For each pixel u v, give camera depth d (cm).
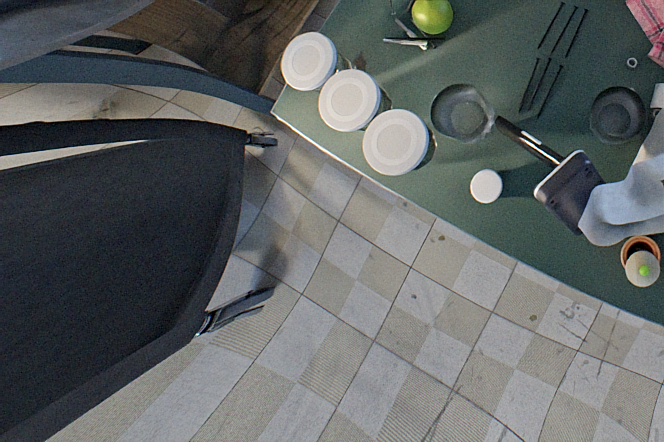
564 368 121.6
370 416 117.3
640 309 61.2
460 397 117.9
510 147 69.7
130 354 110.0
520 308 129.0
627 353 123.5
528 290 131.1
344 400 118.5
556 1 79.0
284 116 70.9
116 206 120.7
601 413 116.8
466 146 69.7
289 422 118.4
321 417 118.0
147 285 113.9
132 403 123.2
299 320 124.9
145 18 128.7
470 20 77.6
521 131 64.2
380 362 120.9
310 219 136.6
